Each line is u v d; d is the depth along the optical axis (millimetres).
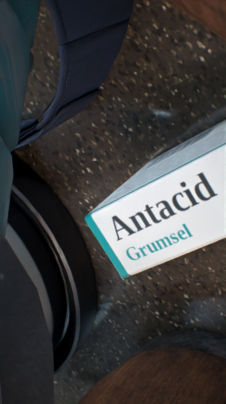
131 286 310
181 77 245
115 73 259
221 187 181
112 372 279
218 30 54
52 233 290
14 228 288
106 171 285
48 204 298
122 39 237
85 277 308
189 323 302
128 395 244
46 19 263
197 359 266
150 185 193
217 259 276
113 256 214
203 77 240
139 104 260
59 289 306
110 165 282
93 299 320
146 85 254
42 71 277
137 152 272
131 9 228
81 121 279
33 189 296
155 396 238
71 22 199
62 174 299
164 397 237
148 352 286
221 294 284
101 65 239
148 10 238
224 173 178
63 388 380
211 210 186
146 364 267
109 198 223
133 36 246
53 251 306
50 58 272
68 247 298
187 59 239
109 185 288
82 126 280
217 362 265
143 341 324
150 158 270
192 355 270
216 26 54
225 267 276
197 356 269
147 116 261
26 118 294
